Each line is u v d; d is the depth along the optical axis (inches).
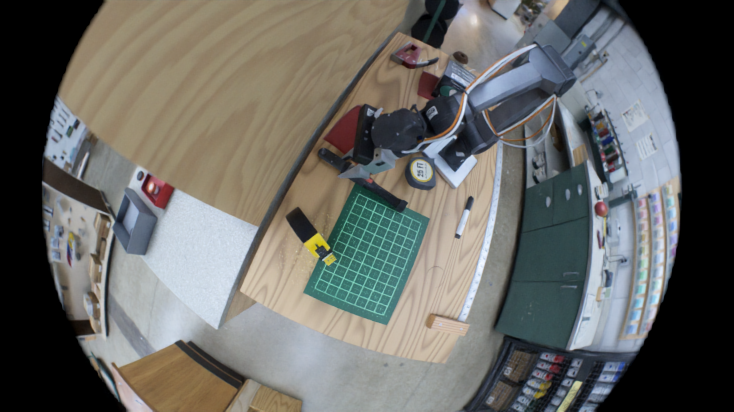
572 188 40.39
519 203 67.14
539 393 20.04
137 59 2.12
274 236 18.20
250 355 39.30
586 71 45.72
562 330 23.83
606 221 31.03
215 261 16.35
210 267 16.04
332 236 18.97
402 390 41.81
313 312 16.71
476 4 155.78
